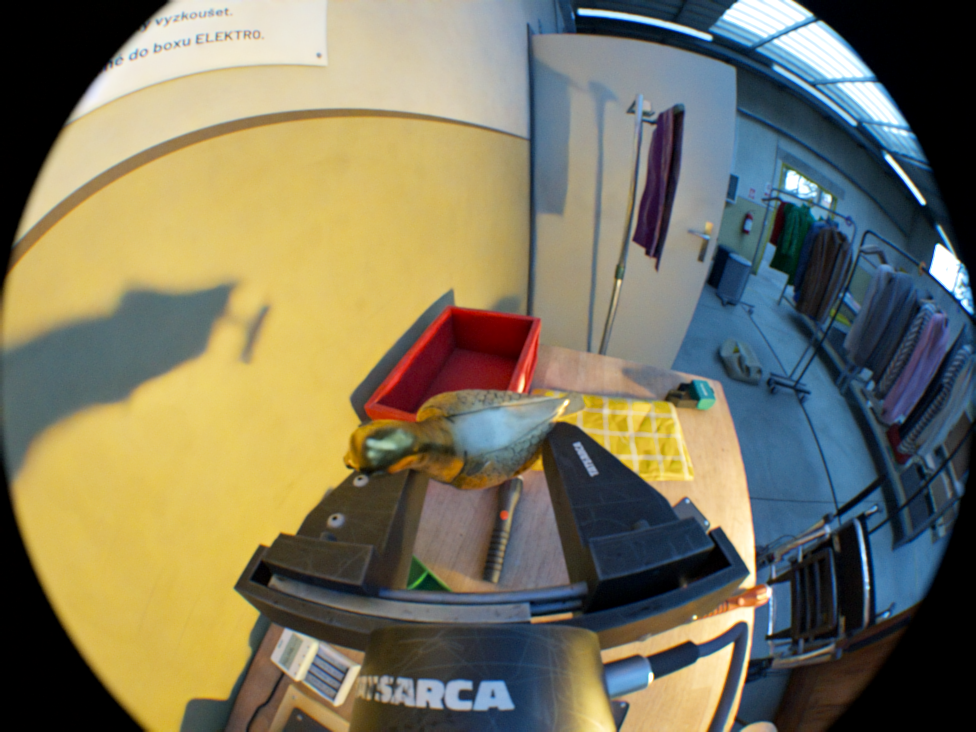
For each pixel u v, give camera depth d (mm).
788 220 1274
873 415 943
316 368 339
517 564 334
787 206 1249
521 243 1313
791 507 939
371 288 413
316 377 342
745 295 2976
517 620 50
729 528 316
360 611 51
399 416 380
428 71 328
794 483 1039
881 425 829
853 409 1289
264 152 171
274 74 121
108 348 81
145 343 118
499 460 111
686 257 1201
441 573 327
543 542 355
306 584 56
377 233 389
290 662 181
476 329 605
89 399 63
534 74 860
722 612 209
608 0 1066
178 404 158
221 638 148
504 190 905
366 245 375
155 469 129
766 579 714
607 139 988
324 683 178
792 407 1478
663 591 58
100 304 66
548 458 120
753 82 1358
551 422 122
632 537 61
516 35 580
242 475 236
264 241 218
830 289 1042
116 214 56
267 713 111
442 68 356
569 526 82
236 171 153
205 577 161
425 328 611
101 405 76
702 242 1103
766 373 1791
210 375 192
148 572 90
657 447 447
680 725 106
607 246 1370
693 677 161
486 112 598
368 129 286
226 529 206
